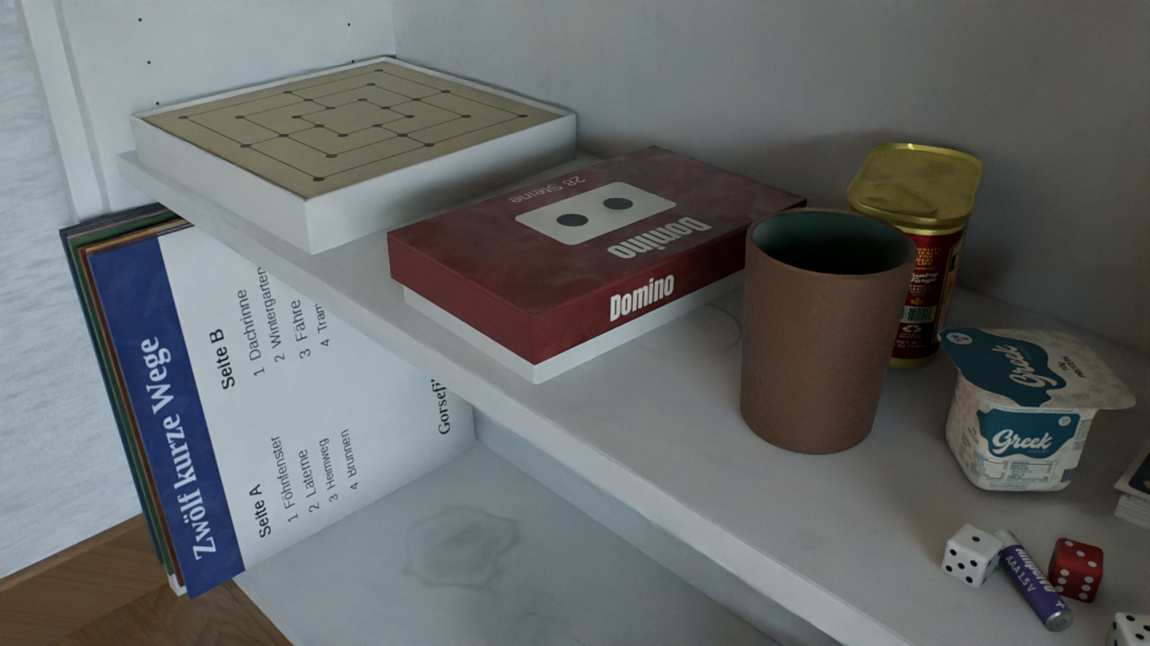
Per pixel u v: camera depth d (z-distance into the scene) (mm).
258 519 871
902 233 421
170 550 841
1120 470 426
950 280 475
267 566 881
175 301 764
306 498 901
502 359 498
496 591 856
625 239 528
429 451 990
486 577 870
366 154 666
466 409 1010
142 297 745
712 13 637
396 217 646
